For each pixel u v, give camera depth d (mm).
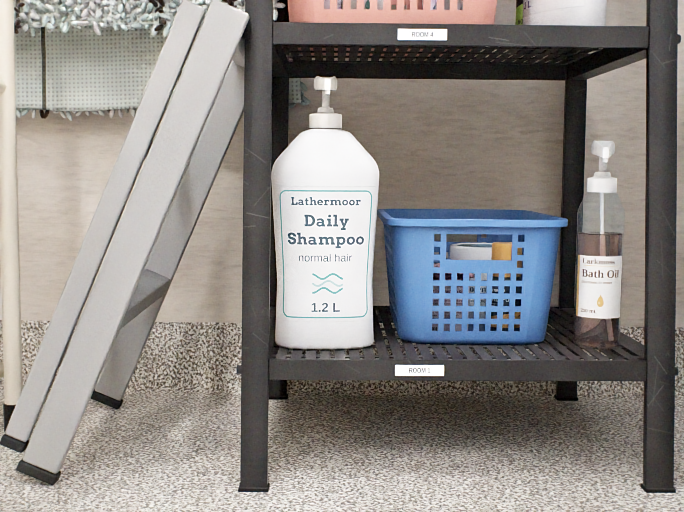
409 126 1249
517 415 1159
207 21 844
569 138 1195
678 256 1261
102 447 1012
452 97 1244
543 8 934
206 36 845
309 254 908
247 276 872
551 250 938
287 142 1191
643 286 1266
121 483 897
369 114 1248
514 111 1244
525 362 880
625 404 1217
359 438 1055
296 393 1260
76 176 1264
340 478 917
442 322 947
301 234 906
